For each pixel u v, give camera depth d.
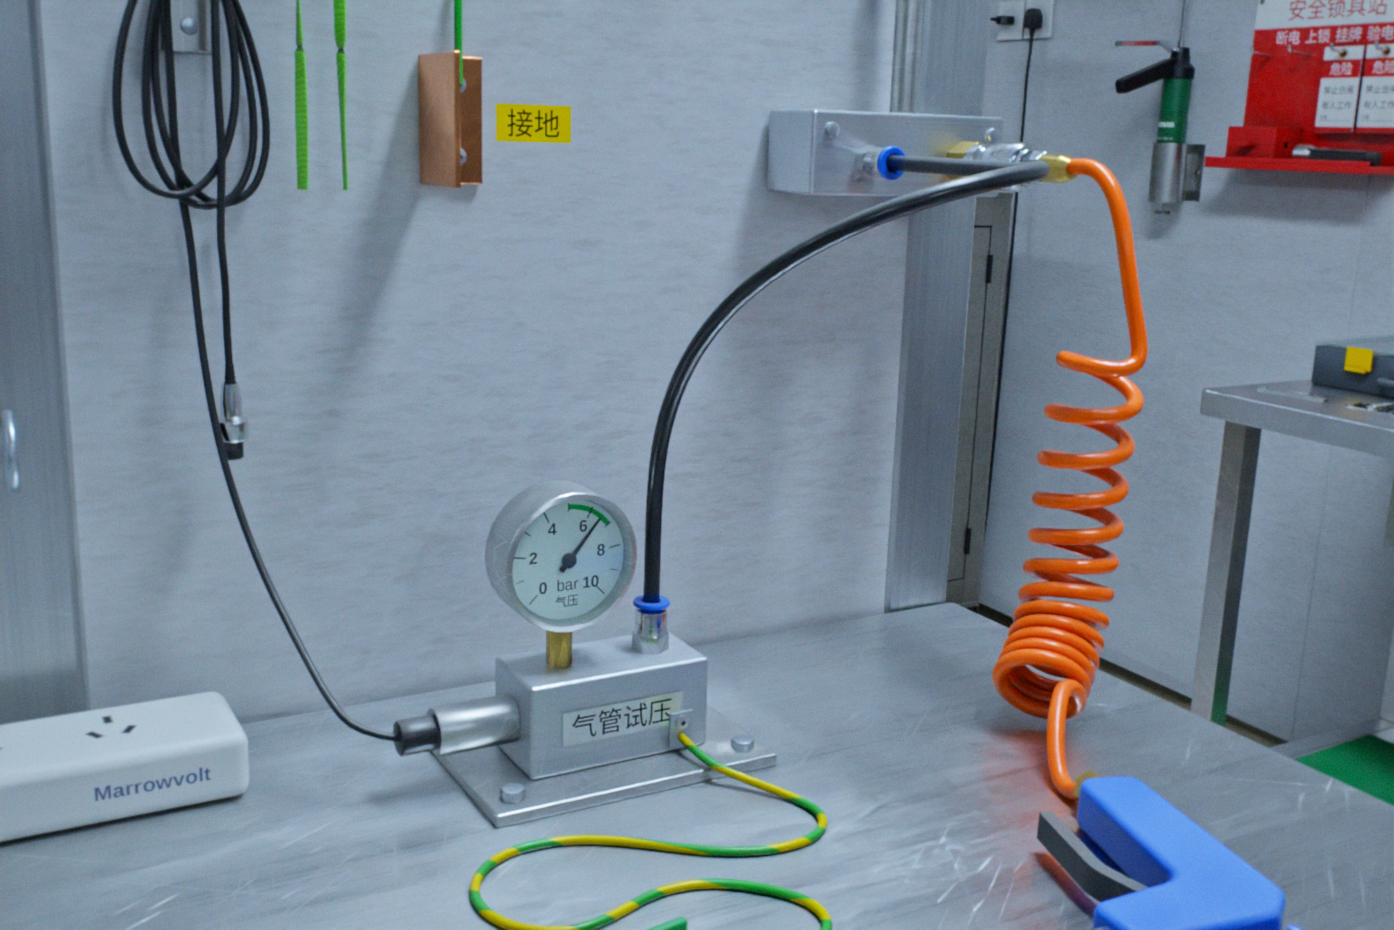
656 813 0.607
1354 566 2.527
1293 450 2.617
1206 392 2.038
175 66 0.613
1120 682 0.773
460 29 0.663
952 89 0.821
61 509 0.627
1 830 0.558
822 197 0.793
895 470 0.864
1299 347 2.588
